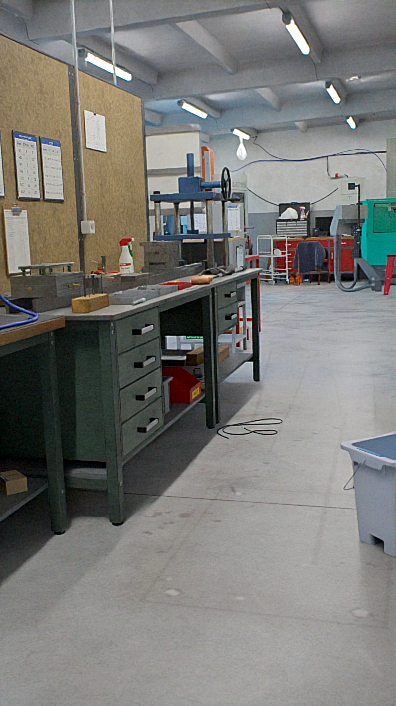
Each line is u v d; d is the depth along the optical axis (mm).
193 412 4431
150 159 5269
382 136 13907
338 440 3750
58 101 3951
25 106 3616
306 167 14385
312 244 13379
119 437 2732
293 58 8385
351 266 13872
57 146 3932
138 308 2823
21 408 2838
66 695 1758
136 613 2123
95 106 4411
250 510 2865
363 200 11814
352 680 1776
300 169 14423
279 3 5496
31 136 3664
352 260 13848
